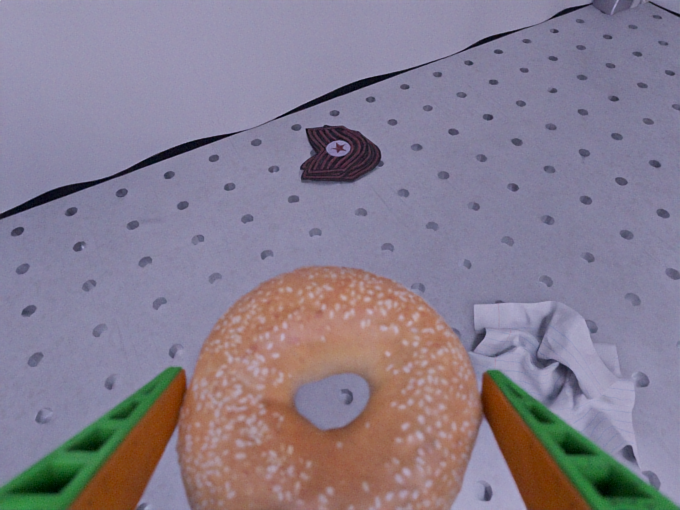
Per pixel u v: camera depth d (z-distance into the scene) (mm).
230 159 483
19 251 416
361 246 411
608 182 451
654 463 300
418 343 123
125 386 339
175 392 118
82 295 387
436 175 462
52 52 364
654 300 372
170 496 295
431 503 103
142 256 410
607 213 427
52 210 445
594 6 656
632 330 356
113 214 441
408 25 526
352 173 462
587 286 381
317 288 130
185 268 401
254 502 100
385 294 132
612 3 631
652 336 353
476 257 401
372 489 102
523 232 416
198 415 112
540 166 466
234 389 115
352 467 106
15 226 434
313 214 435
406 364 120
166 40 407
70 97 396
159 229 428
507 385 117
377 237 417
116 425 95
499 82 554
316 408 326
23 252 416
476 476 298
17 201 447
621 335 354
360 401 328
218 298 382
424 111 524
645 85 546
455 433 110
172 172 477
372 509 100
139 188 461
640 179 452
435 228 431
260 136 504
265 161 480
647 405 322
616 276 386
